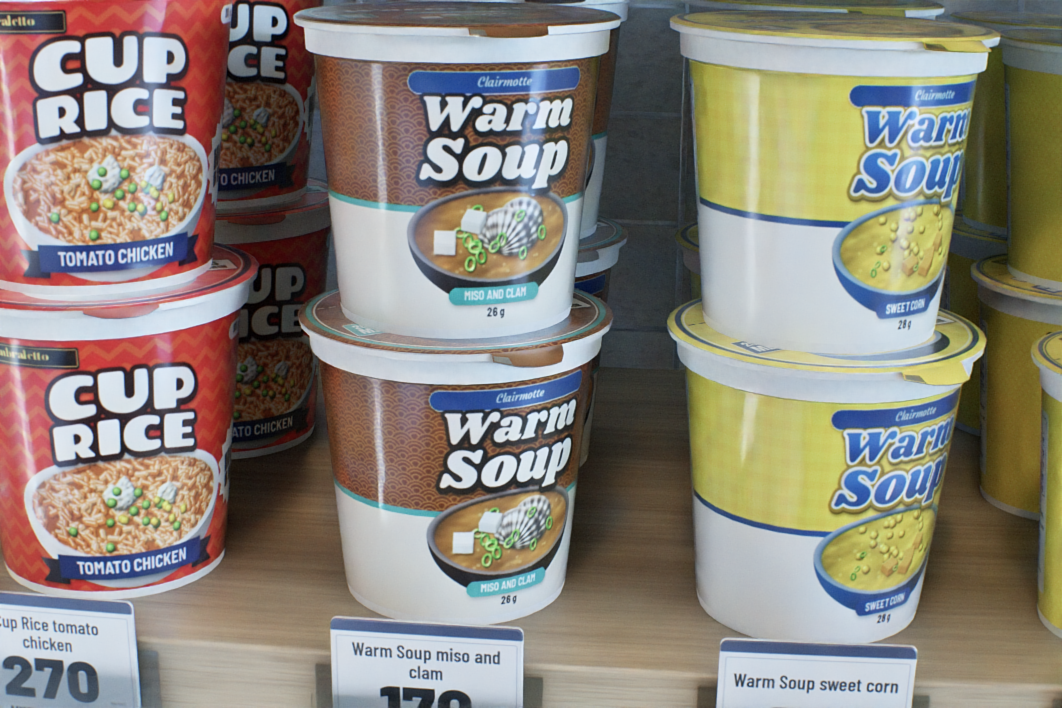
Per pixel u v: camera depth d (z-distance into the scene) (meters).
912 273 0.445
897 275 0.443
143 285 0.473
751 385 0.447
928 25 0.457
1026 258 0.552
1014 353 0.555
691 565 0.527
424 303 0.454
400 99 0.434
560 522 0.489
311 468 0.610
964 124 0.444
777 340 0.451
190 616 0.483
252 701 0.471
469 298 0.453
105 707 0.471
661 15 0.836
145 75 0.451
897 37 0.414
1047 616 0.480
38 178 0.453
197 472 0.496
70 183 0.454
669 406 0.690
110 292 0.468
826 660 0.444
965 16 0.624
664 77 0.845
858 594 0.464
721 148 0.446
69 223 0.458
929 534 0.477
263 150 0.593
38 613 0.465
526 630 0.479
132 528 0.486
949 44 0.411
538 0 0.534
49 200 0.455
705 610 0.494
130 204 0.462
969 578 0.518
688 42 0.449
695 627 0.483
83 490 0.478
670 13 0.835
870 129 0.425
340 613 0.488
